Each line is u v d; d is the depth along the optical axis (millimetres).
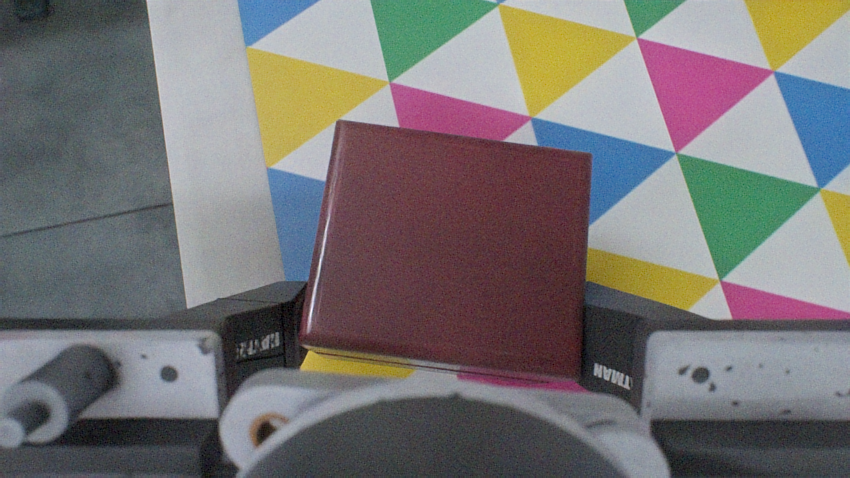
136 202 1044
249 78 217
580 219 150
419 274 145
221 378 98
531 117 217
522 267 146
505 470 55
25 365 95
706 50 227
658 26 229
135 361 95
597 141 216
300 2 224
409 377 193
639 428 75
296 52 219
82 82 1094
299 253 201
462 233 148
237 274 199
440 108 216
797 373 95
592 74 222
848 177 217
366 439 60
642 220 209
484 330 142
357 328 141
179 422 96
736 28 230
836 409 96
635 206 210
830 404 96
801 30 231
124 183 1051
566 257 147
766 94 224
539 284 146
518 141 214
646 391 98
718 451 89
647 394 98
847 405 96
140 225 1035
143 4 1139
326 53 219
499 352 141
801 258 209
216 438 96
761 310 203
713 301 203
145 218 1038
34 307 993
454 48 222
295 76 217
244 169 208
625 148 216
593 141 216
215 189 206
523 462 57
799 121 222
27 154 1056
